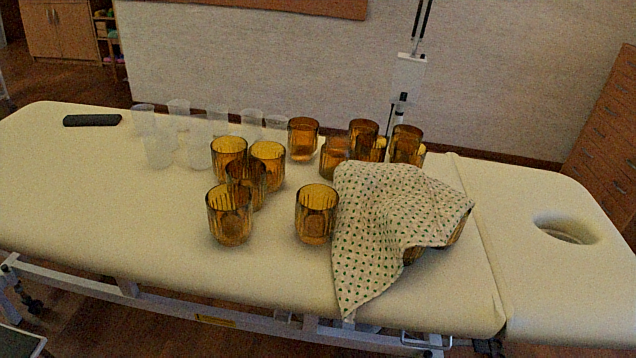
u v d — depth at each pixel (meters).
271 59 2.203
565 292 0.632
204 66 2.279
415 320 0.593
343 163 0.743
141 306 1.021
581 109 2.132
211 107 2.456
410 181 0.706
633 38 1.819
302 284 0.607
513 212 0.830
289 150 0.962
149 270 0.610
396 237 0.585
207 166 0.858
